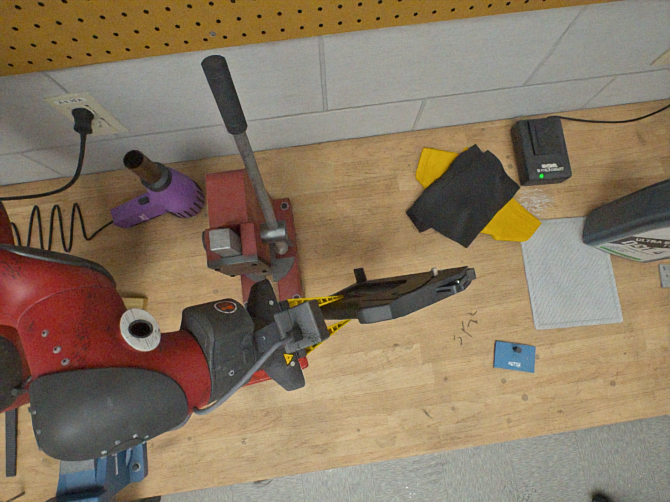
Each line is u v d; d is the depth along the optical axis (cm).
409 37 54.7
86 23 41.4
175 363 32.2
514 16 53.4
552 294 76.5
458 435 71.9
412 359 74.4
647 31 60.7
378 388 73.4
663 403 73.2
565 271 77.4
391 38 54.3
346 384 73.5
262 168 81.2
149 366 30.7
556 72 68.9
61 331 29.7
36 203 79.5
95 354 29.2
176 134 71.3
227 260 47.3
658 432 156.9
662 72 73.9
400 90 67.6
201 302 76.1
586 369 74.2
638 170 81.7
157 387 30.1
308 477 153.1
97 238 78.3
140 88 57.1
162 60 52.1
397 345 74.8
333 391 73.2
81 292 32.3
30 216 79.0
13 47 43.1
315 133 78.7
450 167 79.2
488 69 65.1
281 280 73.0
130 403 28.4
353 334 75.2
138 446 69.8
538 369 74.2
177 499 151.4
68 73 51.8
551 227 79.0
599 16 55.7
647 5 54.8
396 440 71.7
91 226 78.7
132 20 42.0
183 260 77.6
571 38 59.9
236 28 45.3
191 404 33.2
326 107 69.6
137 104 60.7
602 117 83.8
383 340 75.0
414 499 151.9
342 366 74.1
